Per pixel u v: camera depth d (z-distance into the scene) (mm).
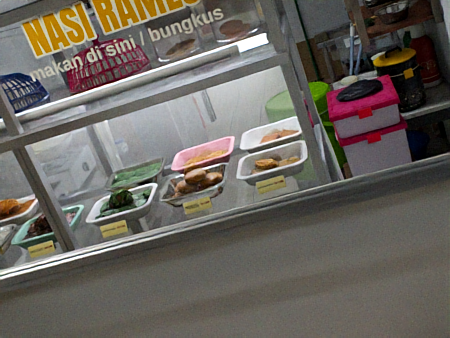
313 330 835
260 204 770
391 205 756
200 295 833
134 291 841
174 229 790
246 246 798
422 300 801
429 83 3404
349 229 774
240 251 801
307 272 803
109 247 810
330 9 6254
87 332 875
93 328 871
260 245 795
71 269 816
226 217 776
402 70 3147
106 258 807
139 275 831
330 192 737
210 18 1488
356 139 2848
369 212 762
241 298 828
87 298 853
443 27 3128
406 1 3190
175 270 822
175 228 791
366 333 828
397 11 3091
